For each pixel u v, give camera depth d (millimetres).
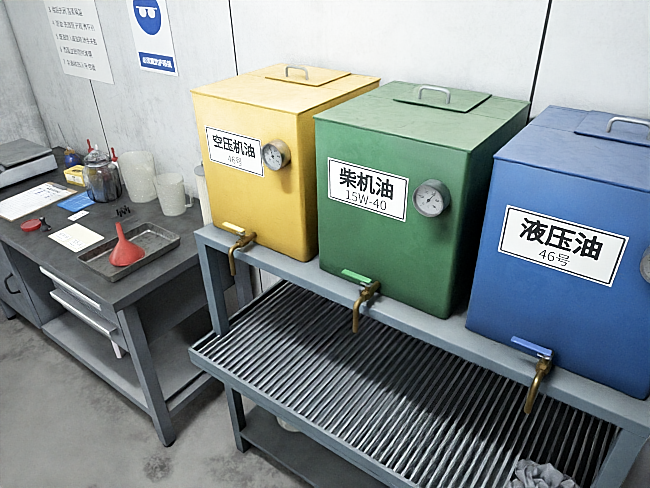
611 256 811
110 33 1997
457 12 1159
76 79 2316
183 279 1869
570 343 932
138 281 1634
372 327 1681
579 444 1306
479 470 1217
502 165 854
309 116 1115
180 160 2106
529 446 1306
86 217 2016
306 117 1107
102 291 1591
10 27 2463
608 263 819
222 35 1637
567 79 1084
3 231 1933
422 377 1491
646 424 856
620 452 910
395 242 1078
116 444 2043
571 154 852
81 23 2081
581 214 810
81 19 2068
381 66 1342
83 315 1775
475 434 1342
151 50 1886
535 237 877
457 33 1182
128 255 1708
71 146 2658
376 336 1631
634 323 839
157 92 1988
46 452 2013
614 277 824
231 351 1585
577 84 1077
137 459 1982
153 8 1772
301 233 1251
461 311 1124
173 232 1899
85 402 2232
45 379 2352
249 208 1331
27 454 2006
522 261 915
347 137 1026
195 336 2309
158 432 1986
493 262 953
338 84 1271
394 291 1148
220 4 1581
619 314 848
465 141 913
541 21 1063
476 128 971
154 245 1819
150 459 1982
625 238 785
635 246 781
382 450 1307
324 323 1738
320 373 1510
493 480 1227
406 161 967
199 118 1285
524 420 1338
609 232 796
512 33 1109
